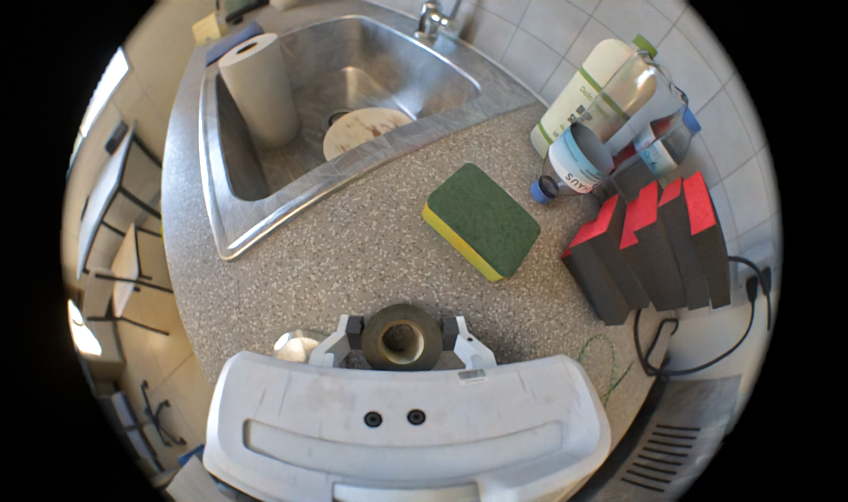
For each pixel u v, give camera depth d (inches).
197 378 27.60
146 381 19.03
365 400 3.21
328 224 7.64
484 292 7.85
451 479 2.04
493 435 2.69
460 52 12.73
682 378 8.67
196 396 25.75
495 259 6.90
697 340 7.27
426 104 16.18
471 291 7.79
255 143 15.30
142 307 26.47
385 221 8.02
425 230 8.16
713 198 4.54
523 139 10.63
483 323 7.52
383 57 15.95
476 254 7.26
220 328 5.78
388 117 17.39
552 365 3.84
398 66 15.49
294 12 14.04
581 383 3.25
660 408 6.24
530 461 2.15
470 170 7.74
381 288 7.33
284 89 11.68
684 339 8.82
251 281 6.56
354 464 2.21
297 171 15.16
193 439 19.71
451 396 3.39
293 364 3.61
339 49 16.90
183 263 5.99
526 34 9.47
